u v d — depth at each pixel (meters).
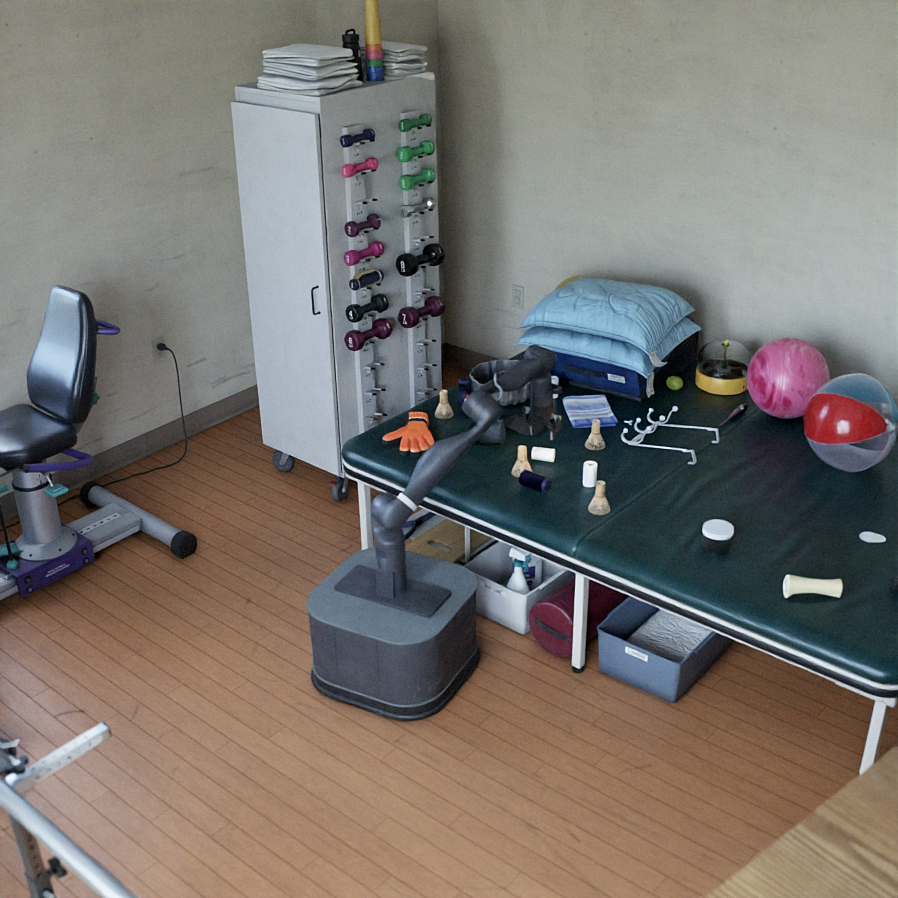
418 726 3.563
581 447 4.082
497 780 3.346
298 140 4.109
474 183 5.506
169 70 4.699
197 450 5.233
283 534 4.579
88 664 3.858
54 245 4.534
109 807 3.265
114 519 4.507
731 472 3.904
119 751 3.476
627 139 4.864
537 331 4.474
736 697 3.644
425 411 4.364
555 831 3.162
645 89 4.717
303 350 4.526
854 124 4.192
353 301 4.424
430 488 3.522
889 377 4.472
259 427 5.427
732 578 3.336
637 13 4.608
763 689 3.674
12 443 3.956
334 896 2.973
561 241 5.295
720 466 3.931
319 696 3.699
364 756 3.448
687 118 4.641
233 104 4.269
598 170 5.019
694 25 4.465
